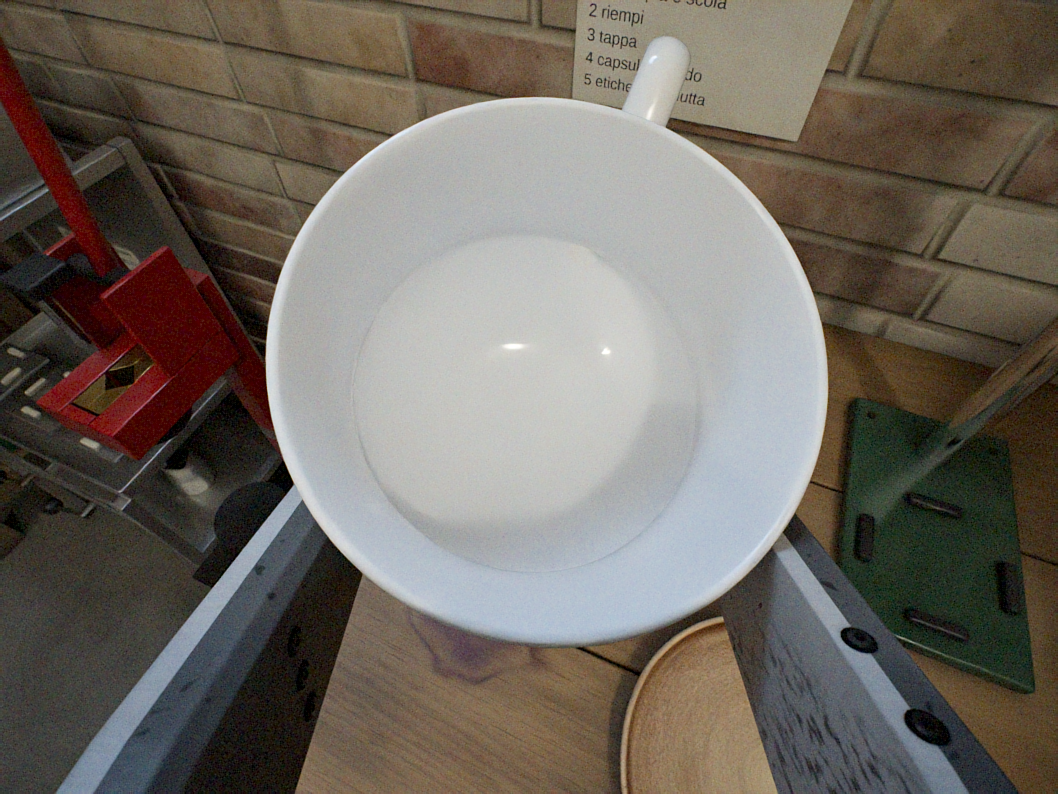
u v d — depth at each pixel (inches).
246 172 32.40
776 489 3.11
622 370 5.17
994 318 21.01
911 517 17.82
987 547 17.19
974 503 18.08
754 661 3.22
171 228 35.02
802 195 20.48
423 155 3.35
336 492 2.91
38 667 48.37
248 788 2.30
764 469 3.28
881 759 2.08
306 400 3.03
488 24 20.56
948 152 17.66
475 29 20.87
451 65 22.26
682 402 4.77
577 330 5.27
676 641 15.38
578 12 18.79
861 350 22.83
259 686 2.38
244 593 2.60
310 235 3.03
